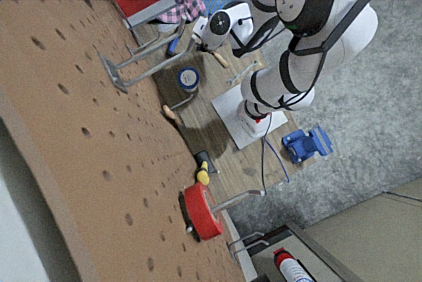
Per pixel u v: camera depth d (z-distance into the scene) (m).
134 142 0.142
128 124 0.149
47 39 0.096
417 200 1.565
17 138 0.058
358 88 1.829
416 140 1.815
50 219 0.075
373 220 1.538
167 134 0.326
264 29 0.479
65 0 0.155
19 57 0.071
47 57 0.088
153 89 0.465
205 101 0.943
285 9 0.290
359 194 1.802
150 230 0.099
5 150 0.072
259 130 0.867
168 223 0.129
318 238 1.597
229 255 0.334
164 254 0.101
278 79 0.466
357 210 1.707
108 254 0.064
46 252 0.068
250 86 0.554
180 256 0.121
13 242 0.062
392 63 1.835
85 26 0.170
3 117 0.058
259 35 0.507
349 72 1.834
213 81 0.946
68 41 0.119
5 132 0.076
